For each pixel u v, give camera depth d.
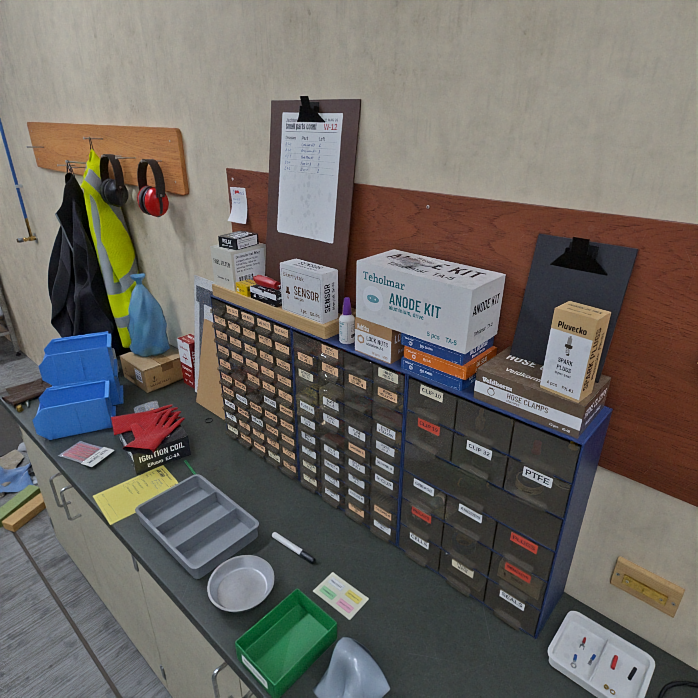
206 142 1.542
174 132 1.611
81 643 1.898
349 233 1.247
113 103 1.851
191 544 1.260
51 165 2.404
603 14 0.762
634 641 1.049
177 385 2.021
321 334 1.218
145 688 1.751
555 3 0.800
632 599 1.047
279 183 1.331
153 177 1.790
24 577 2.166
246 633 1.012
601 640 1.046
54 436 1.681
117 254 2.013
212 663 1.216
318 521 1.353
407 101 1.033
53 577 2.166
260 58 1.275
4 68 2.463
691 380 0.832
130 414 1.663
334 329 1.229
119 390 1.952
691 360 0.823
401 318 1.034
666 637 1.022
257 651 1.025
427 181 1.061
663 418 0.882
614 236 0.842
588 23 0.779
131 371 2.006
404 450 1.144
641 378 0.885
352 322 1.171
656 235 0.800
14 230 3.225
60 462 1.578
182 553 1.246
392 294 1.030
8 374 3.829
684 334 0.818
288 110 1.258
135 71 1.684
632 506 0.982
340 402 1.244
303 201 1.283
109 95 1.852
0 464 2.853
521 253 0.962
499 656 1.019
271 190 1.358
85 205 2.034
